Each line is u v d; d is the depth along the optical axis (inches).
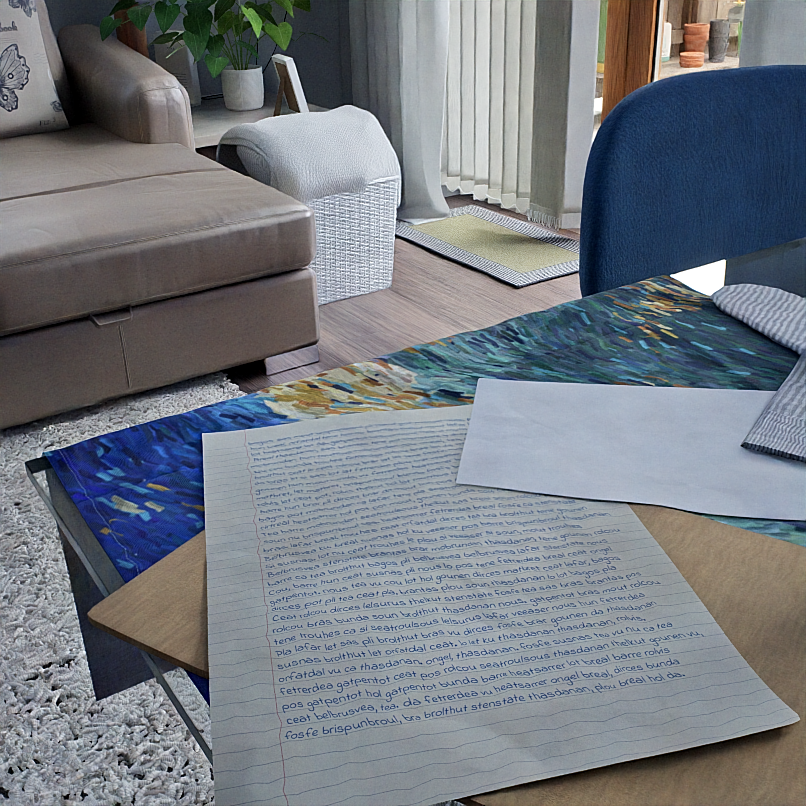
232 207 89.75
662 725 14.43
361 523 19.29
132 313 86.82
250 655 15.89
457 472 20.83
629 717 14.64
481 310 110.85
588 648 16.03
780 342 26.96
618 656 15.85
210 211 88.57
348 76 161.28
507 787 13.57
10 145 111.92
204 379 94.94
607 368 26.05
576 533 18.96
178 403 89.88
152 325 87.99
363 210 111.13
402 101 140.98
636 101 40.00
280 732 14.58
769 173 45.26
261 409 24.27
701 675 15.43
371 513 19.60
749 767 13.67
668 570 17.83
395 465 21.37
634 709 14.80
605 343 27.46
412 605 17.00
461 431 22.90
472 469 20.80
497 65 132.68
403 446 22.19
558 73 122.36
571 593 17.35
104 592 18.45
